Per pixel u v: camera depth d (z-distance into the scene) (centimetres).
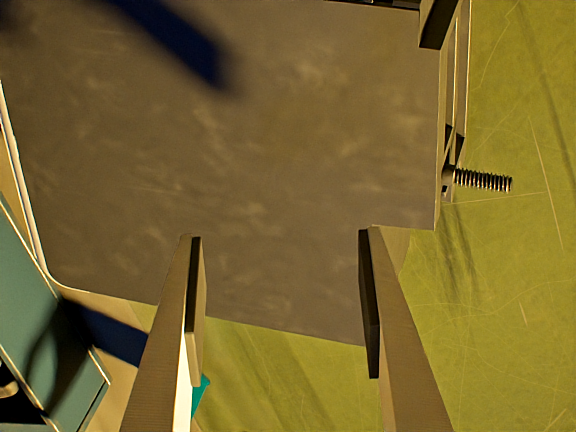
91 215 30.5
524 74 28.7
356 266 28.5
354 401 39.5
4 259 38.1
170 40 25.8
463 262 33.6
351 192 27.0
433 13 24.9
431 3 24.5
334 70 24.9
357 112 25.4
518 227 32.1
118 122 28.0
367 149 26.0
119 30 26.1
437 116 24.8
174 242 30.1
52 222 31.2
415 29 23.5
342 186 27.0
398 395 18.9
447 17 24.7
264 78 25.6
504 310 34.4
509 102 29.5
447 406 38.1
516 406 37.0
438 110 24.6
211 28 25.2
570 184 30.5
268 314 30.8
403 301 21.2
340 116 25.6
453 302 34.8
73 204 30.5
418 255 34.0
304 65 25.0
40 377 39.3
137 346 41.4
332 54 24.6
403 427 18.2
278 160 27.1
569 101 28.8
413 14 23.3
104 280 32.1
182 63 26.1
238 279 30.3
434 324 35.7
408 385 19.1
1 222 38.1
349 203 27.2
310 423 41.1
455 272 34.0
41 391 39.2
